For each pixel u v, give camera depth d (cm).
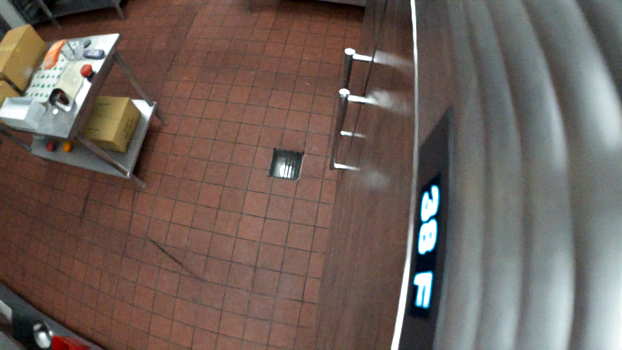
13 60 110.8
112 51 132.6
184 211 193.6
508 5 8.8
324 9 256.2
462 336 9.2
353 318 35.8
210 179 201.2
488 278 8.3
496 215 8.8
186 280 178.2
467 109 12.5
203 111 219.2
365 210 44.2
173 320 168.7
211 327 168.3
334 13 254.4
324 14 253.8
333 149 96.6
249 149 208.6
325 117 216.9
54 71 127.6
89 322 163.5
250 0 241.1
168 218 191.8
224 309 172.6
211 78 229.6
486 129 10.2
